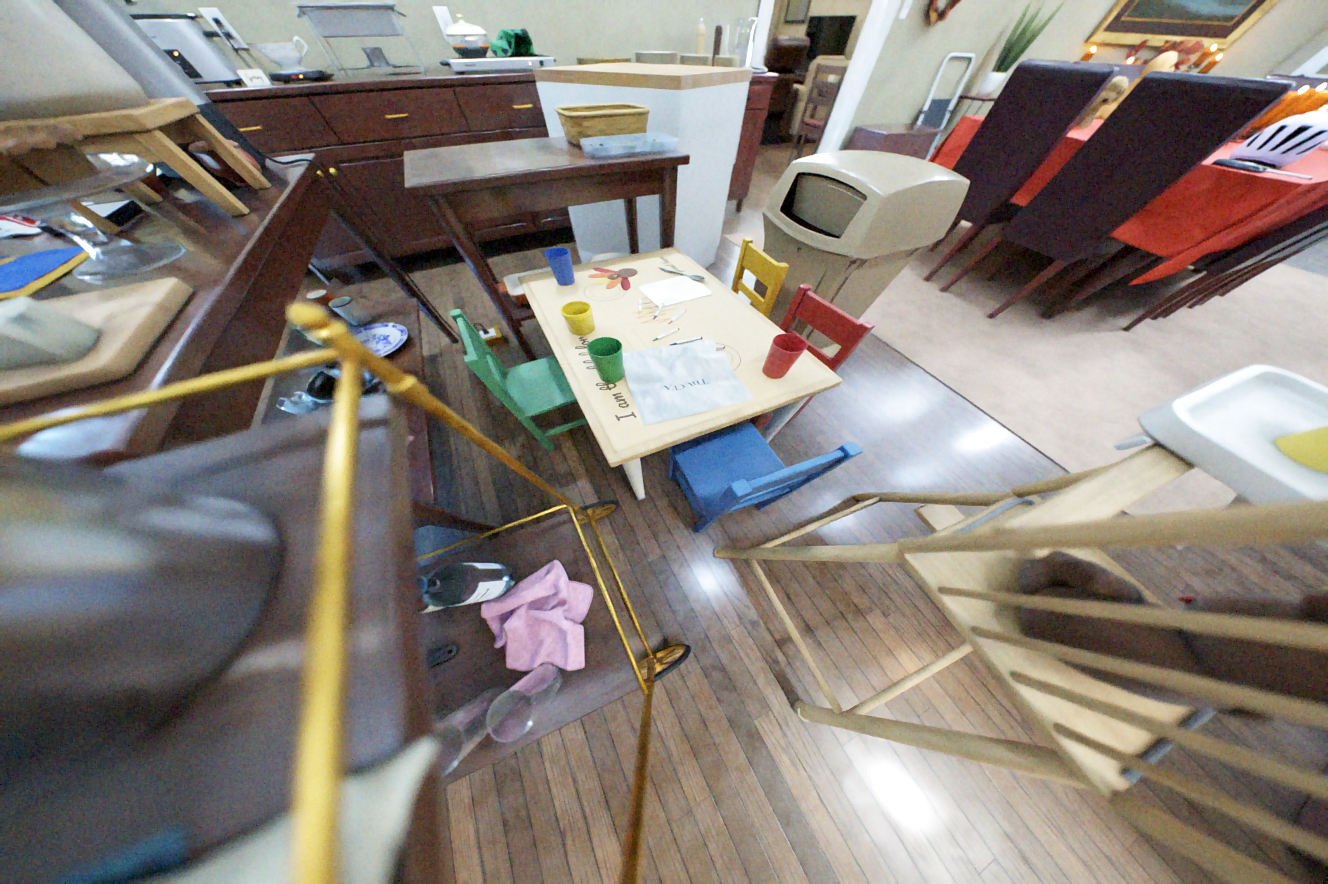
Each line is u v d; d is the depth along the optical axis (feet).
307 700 0.288
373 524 0.532
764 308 3.387
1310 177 3.004
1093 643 0.877
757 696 2.344
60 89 1.241
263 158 2.340
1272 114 4.618
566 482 3.441
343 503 0.420
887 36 6.867
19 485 0.285
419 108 4.327
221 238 1.558
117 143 1.382
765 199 9.004
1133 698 1.001
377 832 0.295
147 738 0.361
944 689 2.358
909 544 1.250
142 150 1.428
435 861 0.333
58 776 0.307
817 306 2.652
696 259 5.809
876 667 2.450
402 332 3.442
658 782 2.055
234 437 0.640
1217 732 2.169
